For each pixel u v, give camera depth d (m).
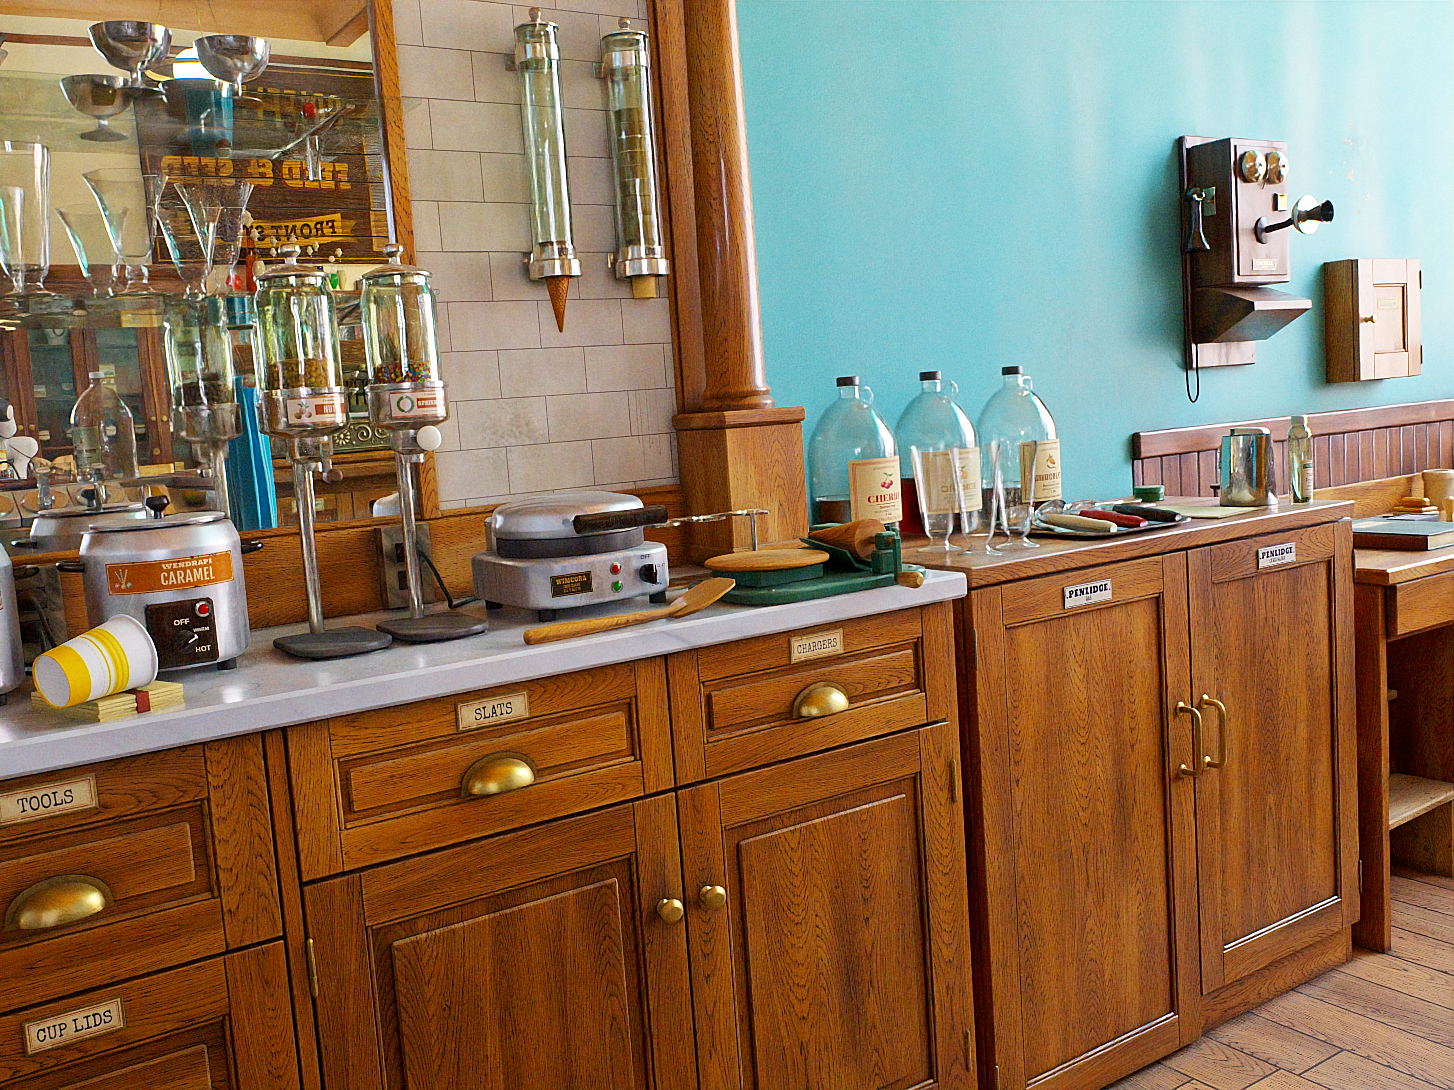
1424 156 3.522
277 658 1.606
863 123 2.475
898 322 2.547
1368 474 3.447
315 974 1.434
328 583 1.911
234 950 1.398
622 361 2.172
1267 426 3.169
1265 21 3.121
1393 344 3.338
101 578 1.487
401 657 1.552
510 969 1.568
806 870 1.807
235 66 1.685
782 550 1.923
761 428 2.150
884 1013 1.899
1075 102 2.783
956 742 1.970
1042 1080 2.122
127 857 1.328
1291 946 2.480
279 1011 1.418
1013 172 2.695
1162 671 2.237
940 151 2.584
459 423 2.022
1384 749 2.609
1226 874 2.371
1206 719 2.304
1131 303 2.912
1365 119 3.365
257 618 1.859
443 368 2.003
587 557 1.749
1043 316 2.764
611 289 2.154
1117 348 2.895
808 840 1.806
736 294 2.144
